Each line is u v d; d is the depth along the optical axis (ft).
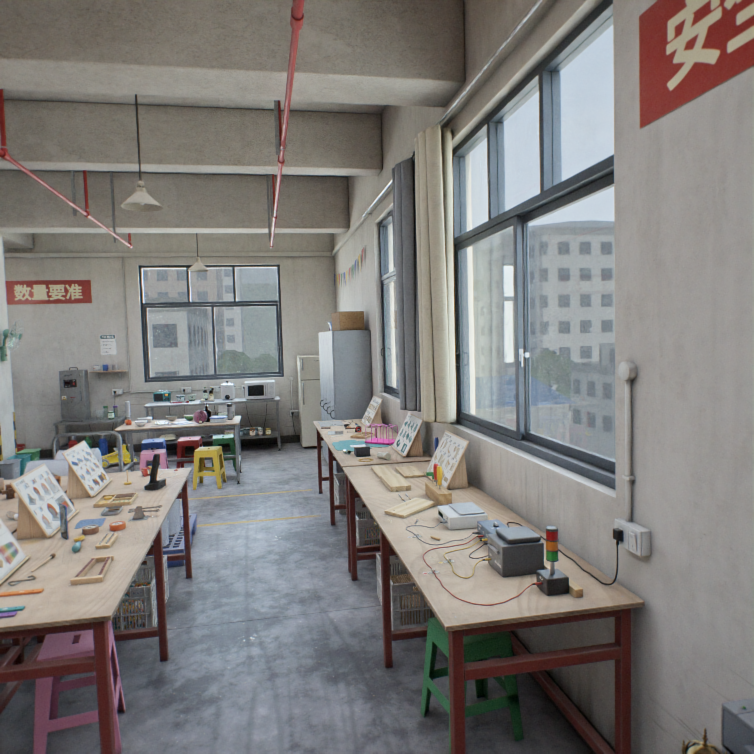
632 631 6.950
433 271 12.490
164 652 10.564
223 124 18.340
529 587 7.037
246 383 30.248
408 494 11.340
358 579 13.922
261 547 16.270
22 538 9.346
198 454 22.890
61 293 30.045
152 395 31.151
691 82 5.641
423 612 11.427
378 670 10.091
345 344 22.522
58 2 10.163
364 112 19.087
